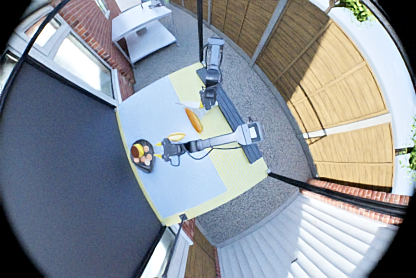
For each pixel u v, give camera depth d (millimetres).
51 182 144
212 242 1402
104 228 272
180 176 768
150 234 508
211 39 411
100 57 956
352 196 127
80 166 329
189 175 770
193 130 827
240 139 382
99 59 947
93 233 205
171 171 773
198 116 808
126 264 214
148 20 1166
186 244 852
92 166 409
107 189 437
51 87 207
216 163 787
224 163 787
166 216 706
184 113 850
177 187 753
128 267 207
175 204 728
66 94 322
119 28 1170
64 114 301
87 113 492
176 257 599
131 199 575
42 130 155
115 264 173
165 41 1863
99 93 830
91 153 437
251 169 777
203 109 854
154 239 502
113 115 806
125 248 286
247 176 768
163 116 846
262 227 1395
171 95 879
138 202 620
